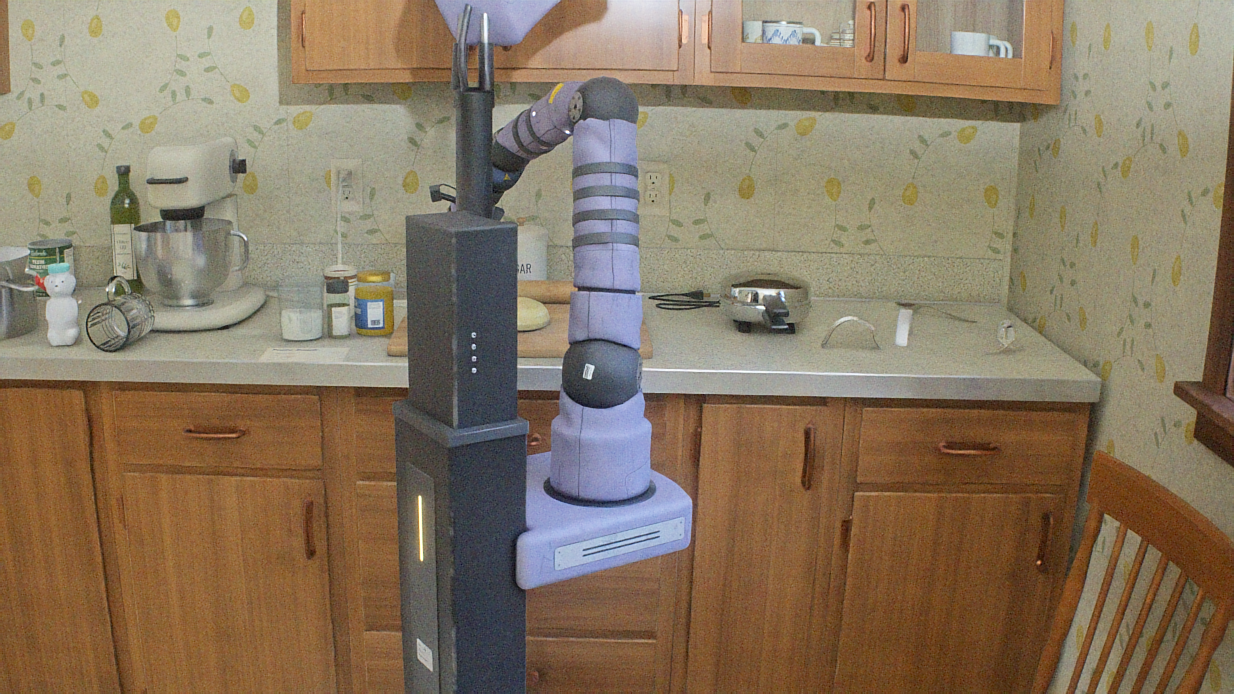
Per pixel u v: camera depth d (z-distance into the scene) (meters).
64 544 2.238
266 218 2.668
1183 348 1.738
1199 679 1.432
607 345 1.690
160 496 2.198
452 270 1.497
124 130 2.629
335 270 2.447
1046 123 2.350
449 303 1.514
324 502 2.183
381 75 2.268
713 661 2.226
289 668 2.280
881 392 2.046
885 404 2.088
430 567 1.630
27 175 2.667
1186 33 1.688
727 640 2.213
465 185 1.708
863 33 2.186
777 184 2.588
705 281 2.633
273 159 2.631
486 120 1.688
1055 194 2.310
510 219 2.641
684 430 2.120
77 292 2.674
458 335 1.520
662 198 2.605
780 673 2.227
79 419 2.166
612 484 1.706
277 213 2.664
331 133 2.610
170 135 2.627
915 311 2.526
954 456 2.095
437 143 2.604
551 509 1.697
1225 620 1.404
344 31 2.238
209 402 2.142
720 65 2.219
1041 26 2.157
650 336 2.280
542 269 2.551
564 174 2.608
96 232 2.696
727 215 2.613
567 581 2.197
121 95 2.607
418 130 2.599
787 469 2.118
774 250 2.621
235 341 2.228
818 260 2.607
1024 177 2.498
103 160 2.650
